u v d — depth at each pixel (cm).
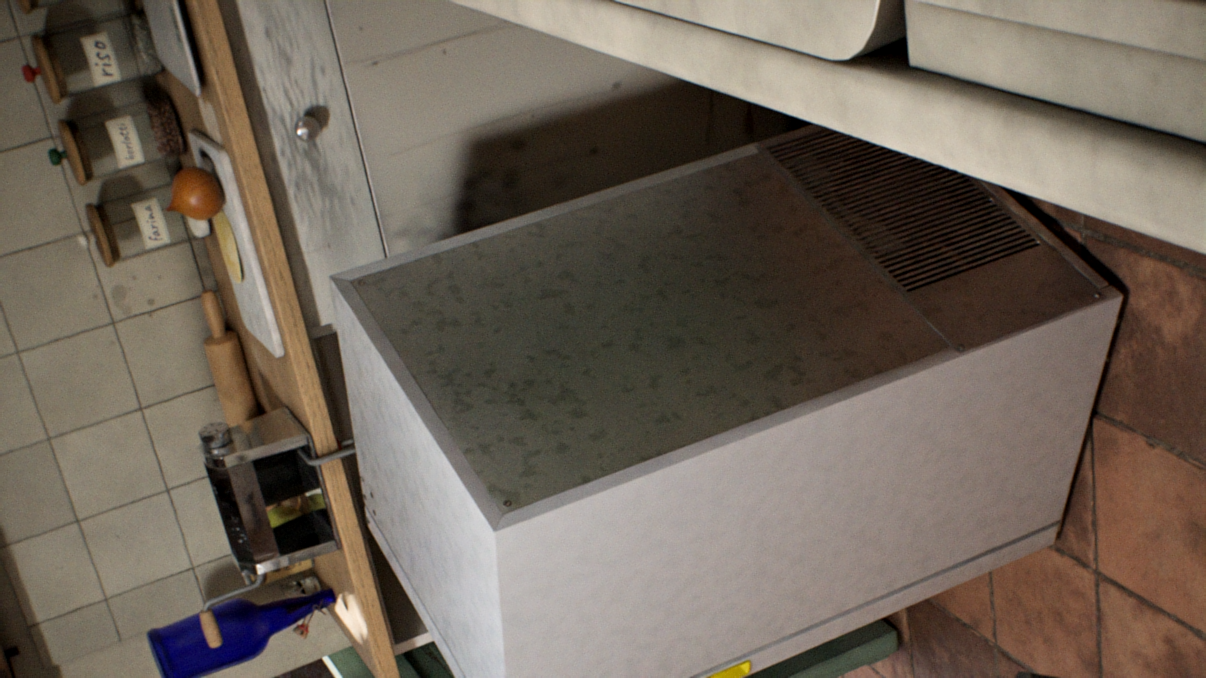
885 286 208.6
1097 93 67.7
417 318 204.0
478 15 234.4
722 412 193.2
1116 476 224.5
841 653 292.0
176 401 277.7
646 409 193.5
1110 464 224.8
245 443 243.1
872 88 80.2
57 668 286.5
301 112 228.5
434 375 197.1
